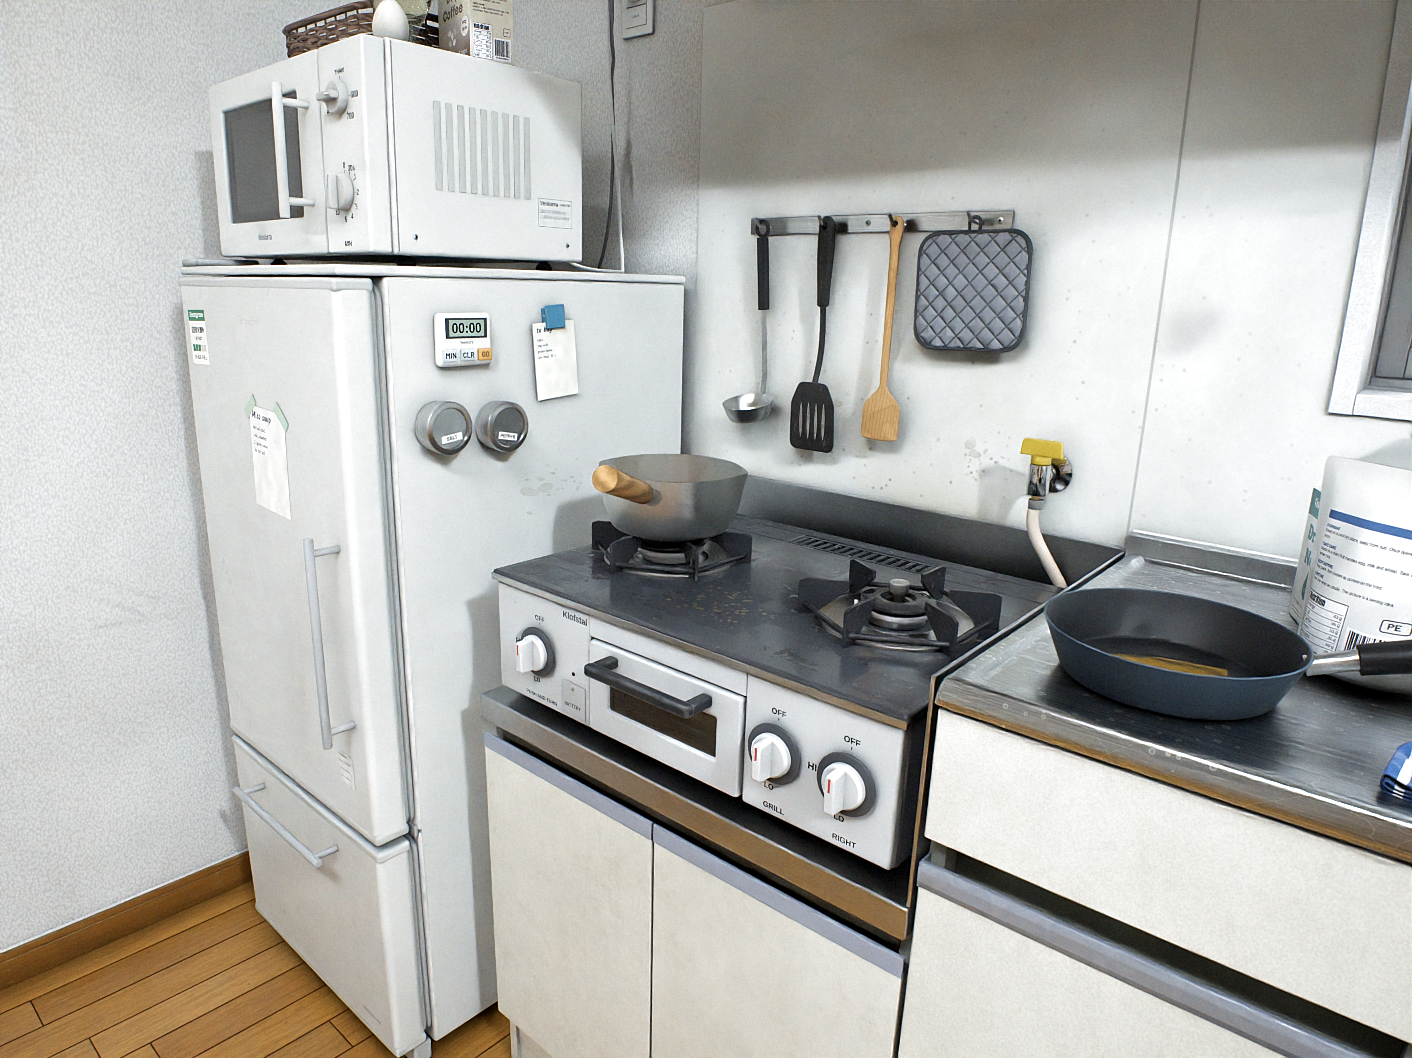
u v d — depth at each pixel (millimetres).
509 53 1148
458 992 1350
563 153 1215
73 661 1434
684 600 1008
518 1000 1245
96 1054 1314
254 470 1232
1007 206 1103
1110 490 1083
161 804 1584
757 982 913
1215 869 594
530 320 1218
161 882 1608
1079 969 673
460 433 1128
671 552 1125
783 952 880
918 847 755
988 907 714
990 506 1189
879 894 785
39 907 1457
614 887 1045
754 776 831
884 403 1232
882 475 1290
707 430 1494
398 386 1088
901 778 769
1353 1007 549
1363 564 697
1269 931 577
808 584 967
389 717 1168
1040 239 1084
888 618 925
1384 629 682
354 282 1020
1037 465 1079
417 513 1142
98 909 1531
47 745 1426
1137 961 640
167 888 1610
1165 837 613
